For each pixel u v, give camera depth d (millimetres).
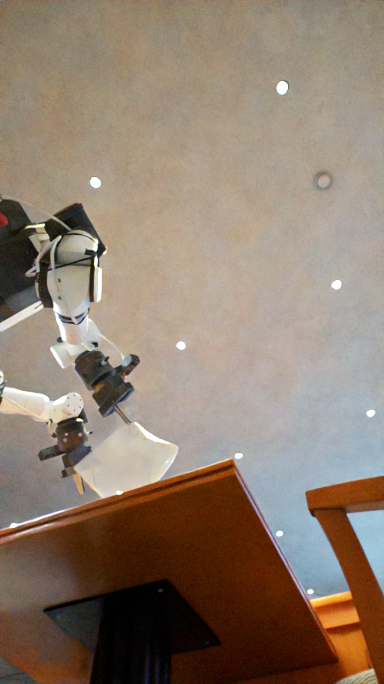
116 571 729
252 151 2420
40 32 2123
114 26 2109
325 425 3547
